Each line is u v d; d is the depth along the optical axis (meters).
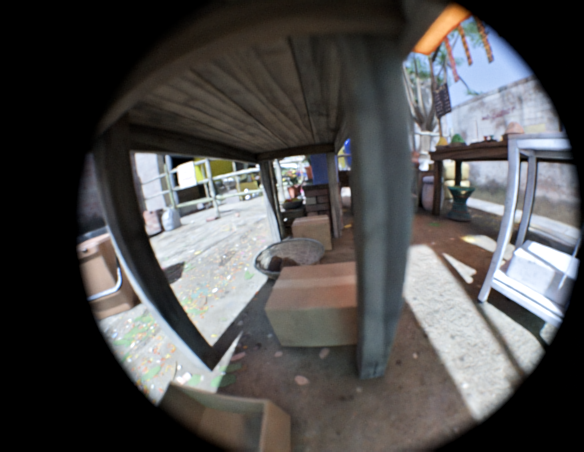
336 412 0.244
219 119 0.406
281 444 0.141
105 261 0.382
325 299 0.423
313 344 0.446
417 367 0.325
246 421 0.202
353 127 0.173
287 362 0.393
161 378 0.239
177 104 0.242
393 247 0.200
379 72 0.136
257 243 1.403
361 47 0.126
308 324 0.412
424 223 1.465
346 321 0.408
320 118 0.583
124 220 0.189
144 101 0.170
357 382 0.320
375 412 0.232
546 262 0.260
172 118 0.288
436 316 0.483
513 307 0.375
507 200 0.348
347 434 0.188
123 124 0.159
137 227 0.221
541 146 0.204
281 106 0.426
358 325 0.305
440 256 0.869
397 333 0.457
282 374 0.352
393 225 0.191
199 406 0.193
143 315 0.473
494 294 0.477
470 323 0.402
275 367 0.374
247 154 0.966
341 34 0.129
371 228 0.191
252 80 0.261
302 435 0.188
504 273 0.408
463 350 0.322
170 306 0.273
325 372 0.359
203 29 0.081
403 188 0.178
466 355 0.303
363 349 0.270
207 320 0.539
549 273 0.232
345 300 0.411
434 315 0.490
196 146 0.491
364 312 0.235
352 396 0.282
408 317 0.513
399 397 0.256
